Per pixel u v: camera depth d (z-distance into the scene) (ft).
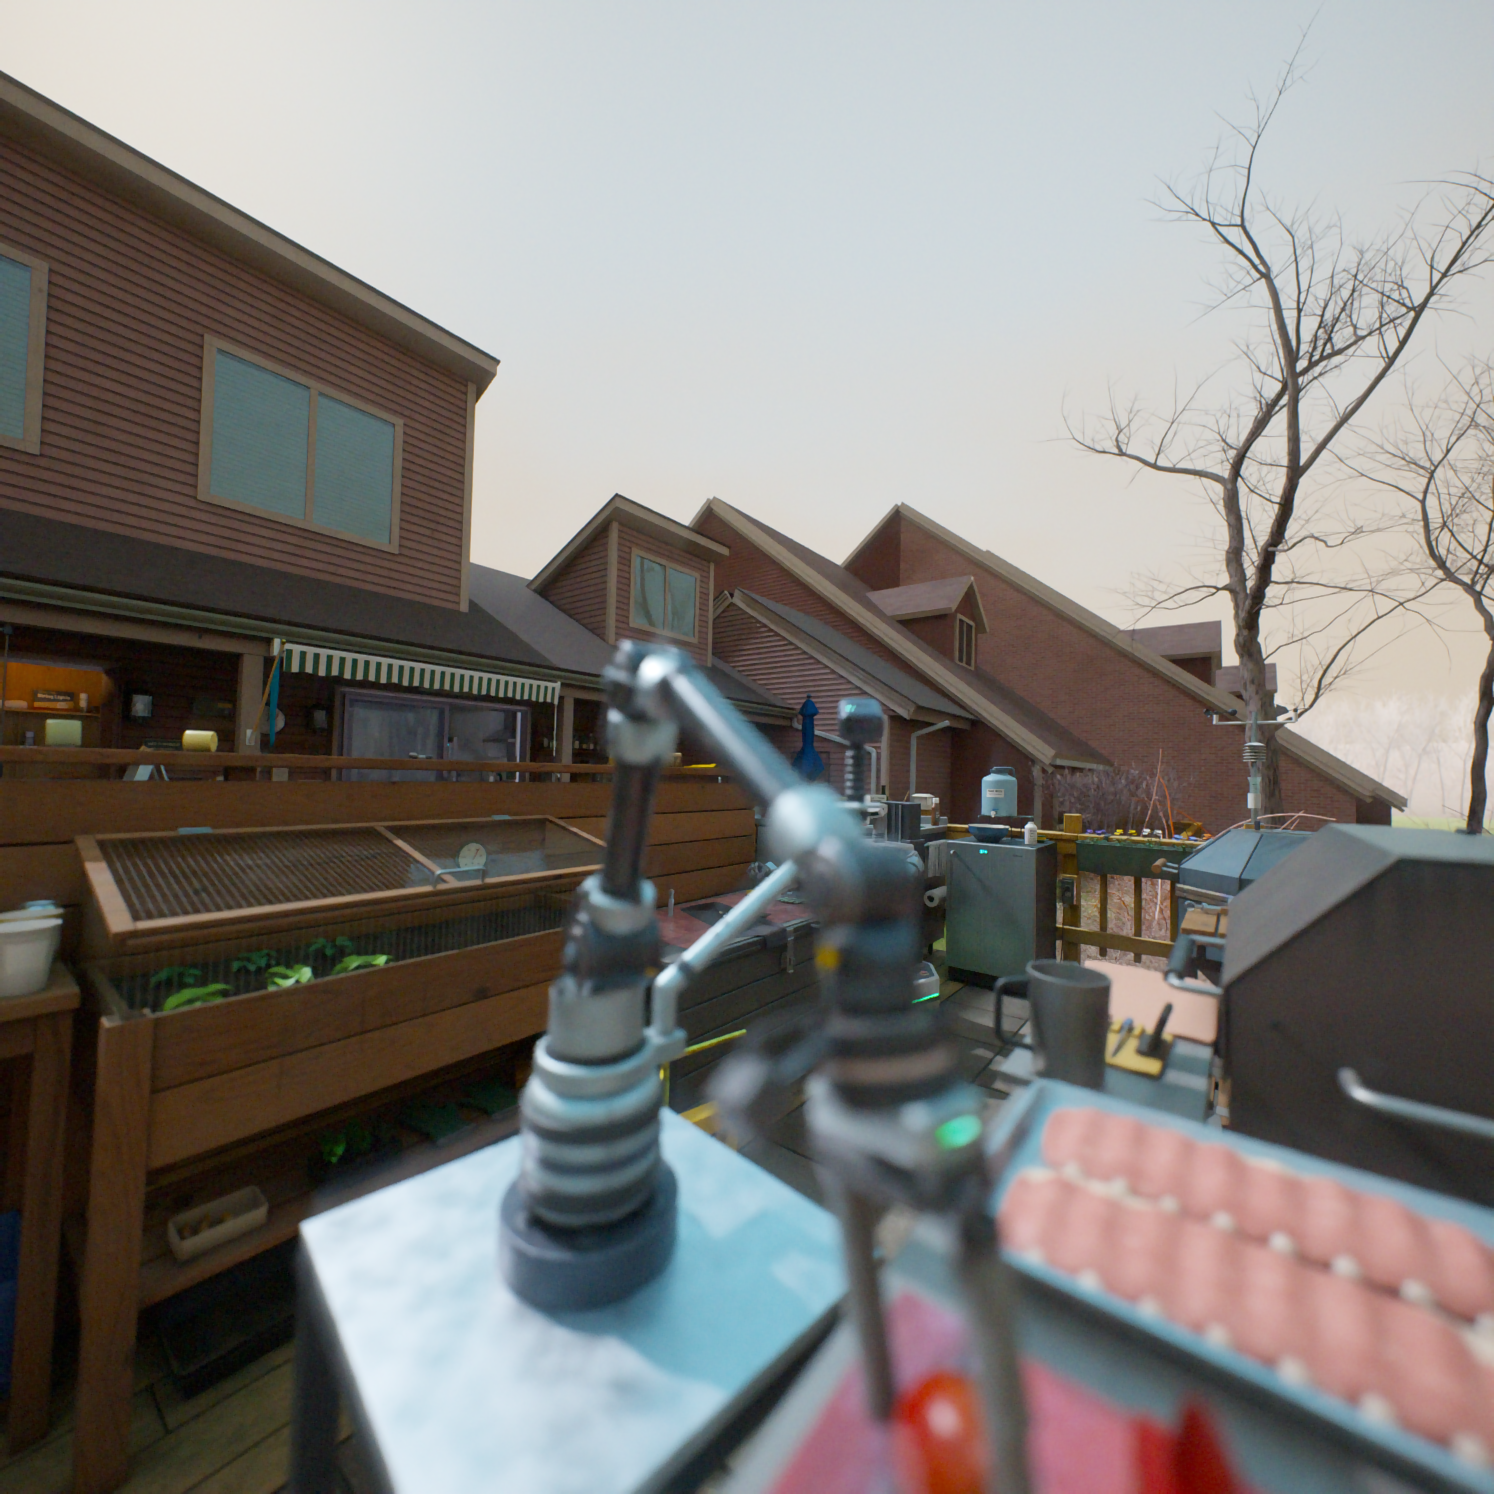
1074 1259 1.367
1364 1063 2.146
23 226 16.767
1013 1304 0.815
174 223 19.059
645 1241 1.882
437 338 24.455
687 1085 6.759
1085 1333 1.253
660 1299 1.841
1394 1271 1.369
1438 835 3.041
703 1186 2.343
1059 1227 1.436
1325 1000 2.210
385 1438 1.450
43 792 4.615
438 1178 2.354
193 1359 4.238
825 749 36.768
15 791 4.511
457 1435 1.459
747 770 1.283
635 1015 2.039
